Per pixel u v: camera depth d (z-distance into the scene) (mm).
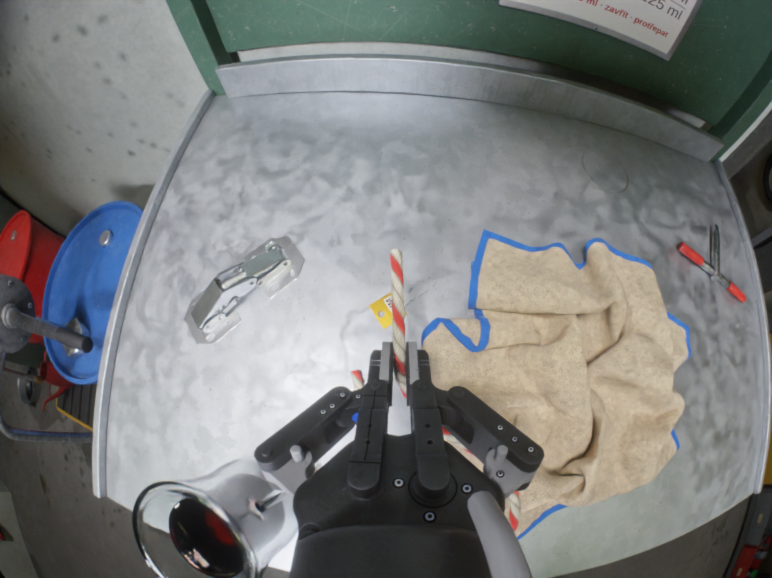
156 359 245
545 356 220
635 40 240
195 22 251
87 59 290
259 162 317
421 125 333
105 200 739
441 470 108
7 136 366
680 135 312
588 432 199
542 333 251
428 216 292
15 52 171
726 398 223
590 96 306
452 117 338
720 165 325
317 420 139
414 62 307
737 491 178
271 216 293
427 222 290
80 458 928
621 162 324
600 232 289
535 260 266
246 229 289
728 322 253
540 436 220
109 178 632
